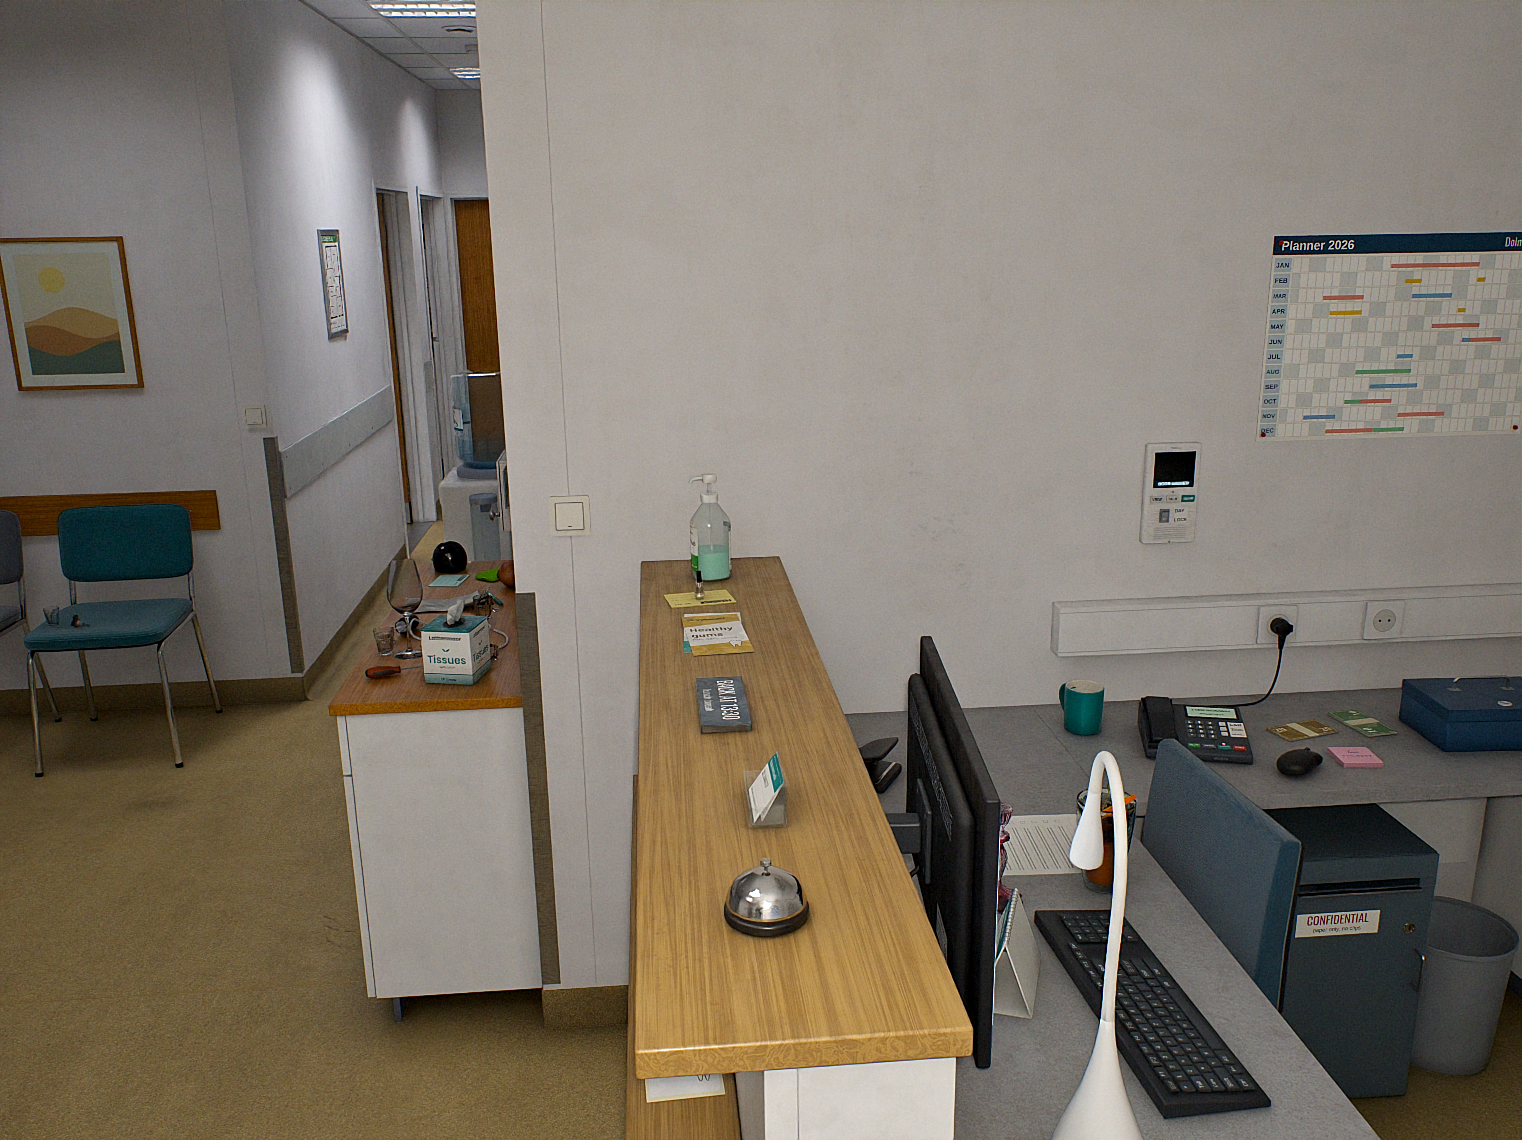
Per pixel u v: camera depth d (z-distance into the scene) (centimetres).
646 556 260.5
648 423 253.3
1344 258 257.0
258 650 484.9
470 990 287.7
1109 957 132.6
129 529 453.5
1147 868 205.7
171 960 316.8
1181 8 241.5
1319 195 253.3
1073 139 246.1
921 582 267.4
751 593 235.6
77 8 421.6
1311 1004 252.4
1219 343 259.5
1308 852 247.1
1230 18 242.8
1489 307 262.4
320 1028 288.8
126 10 423.1
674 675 193.0
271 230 470.9
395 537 673.6
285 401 480.6
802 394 254.5
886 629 269.5
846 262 248.4
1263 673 280.2
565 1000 285.7
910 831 158.9
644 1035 107.0
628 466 255.2
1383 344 262.5
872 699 273.4
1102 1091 135.6
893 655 271.2
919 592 267.9
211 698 487.8
